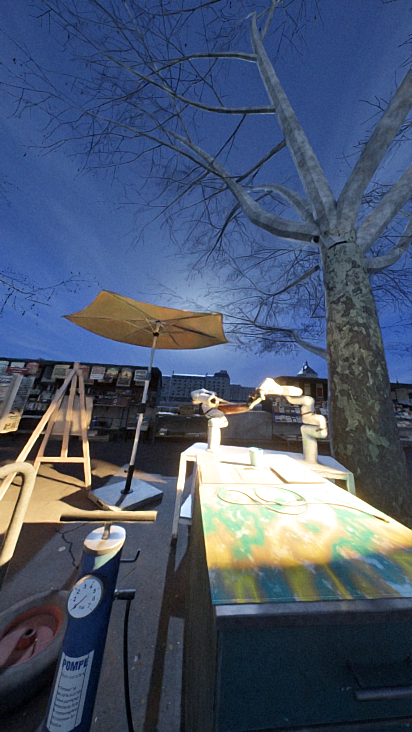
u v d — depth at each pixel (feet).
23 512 3.082
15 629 2.582
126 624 1.859
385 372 6.985
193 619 2.082
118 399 14.133
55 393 15.953
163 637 2.694
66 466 8.559
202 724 1.232
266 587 1.231
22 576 3.460
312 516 2.028
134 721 1.990
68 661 1.647
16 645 2.428
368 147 8.679
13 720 1.959
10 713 2.000
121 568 3.720
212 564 1.380
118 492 6.212
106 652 2.507
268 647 1.106
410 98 7.864
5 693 1.996
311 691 1.073
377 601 1.182
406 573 1.389
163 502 6.088
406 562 1.488
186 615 2.735
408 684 1.036
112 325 7.937
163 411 15.434
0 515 5.069
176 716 2.035
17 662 2.273
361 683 1.032
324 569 1.387
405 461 6.020
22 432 13.274
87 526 4.827
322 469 4.239
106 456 10.174
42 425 5.395
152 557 4.008
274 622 1.071
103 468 8.552
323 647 1.130
